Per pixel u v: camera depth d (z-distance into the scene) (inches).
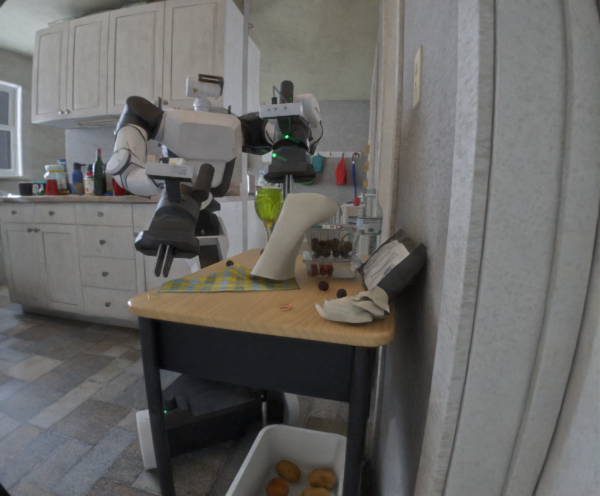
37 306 88.01
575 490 9.45
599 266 10.18
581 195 10.21
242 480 35.56
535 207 10.96
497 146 10.86
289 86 30.88
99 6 89.99
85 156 106.03
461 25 12.43
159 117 42.16
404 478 22.98
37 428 46.44
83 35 85.34
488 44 10.56
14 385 56.72
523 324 11.63
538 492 11.88
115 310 83.45
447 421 12.92
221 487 39.96
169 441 41.19
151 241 24.75
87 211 80.24
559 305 10.88
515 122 10.63
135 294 81.66
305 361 20.40
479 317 11.85
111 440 46.48
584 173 10.09
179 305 21.66
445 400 12.96
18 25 91.41
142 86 85.00
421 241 23.33
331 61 140.89
